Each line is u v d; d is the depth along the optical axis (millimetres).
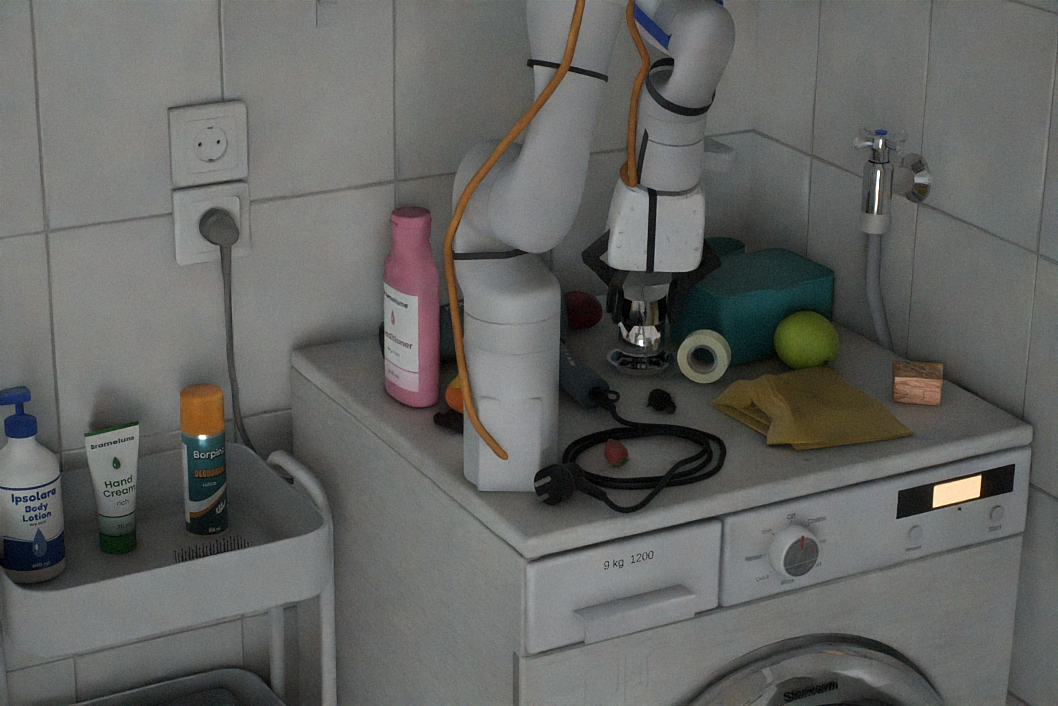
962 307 2545
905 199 2604
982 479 2396
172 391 2585
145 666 2682
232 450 2596
